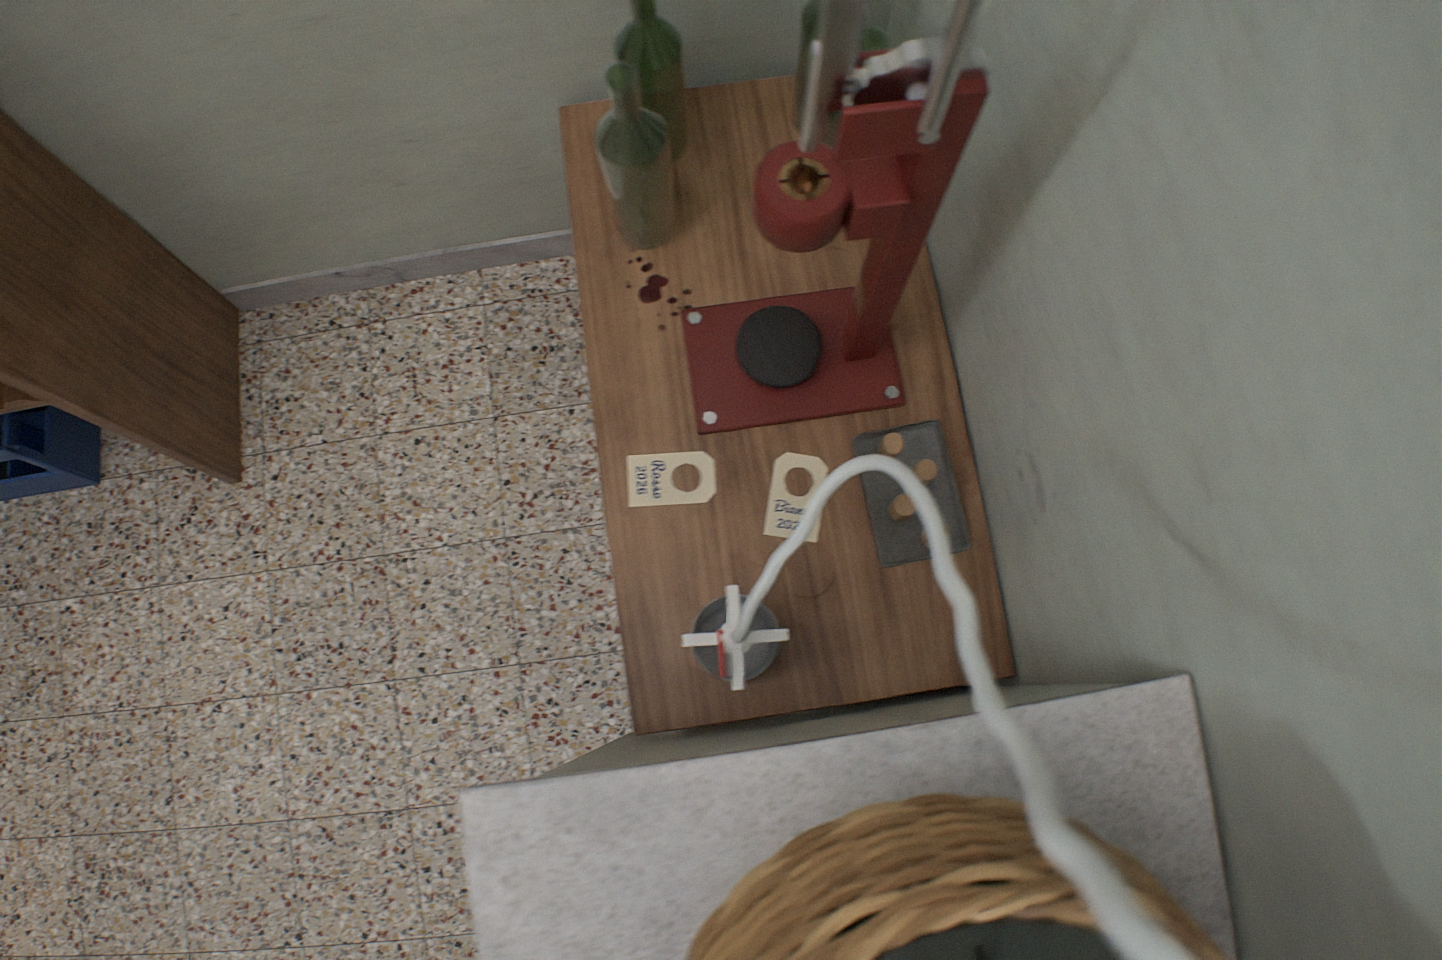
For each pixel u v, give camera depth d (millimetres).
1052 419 828
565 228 1544
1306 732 492
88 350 1135
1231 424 538
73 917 1385
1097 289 695
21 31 874
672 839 603
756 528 1061
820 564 1051
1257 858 554
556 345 1586
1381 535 413
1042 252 790
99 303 1170
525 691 1465
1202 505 586
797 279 1124
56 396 1057
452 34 1041
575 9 1036
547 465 1542
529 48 1090
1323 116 406
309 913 1391
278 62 1027
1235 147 484
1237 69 466
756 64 1188
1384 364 395
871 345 1042
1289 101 429
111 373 1184
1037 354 841
